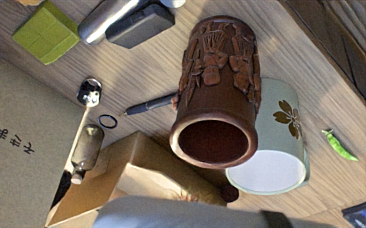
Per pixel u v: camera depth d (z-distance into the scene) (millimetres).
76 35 477
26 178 479
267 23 451
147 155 615
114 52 510
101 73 541
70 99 589
